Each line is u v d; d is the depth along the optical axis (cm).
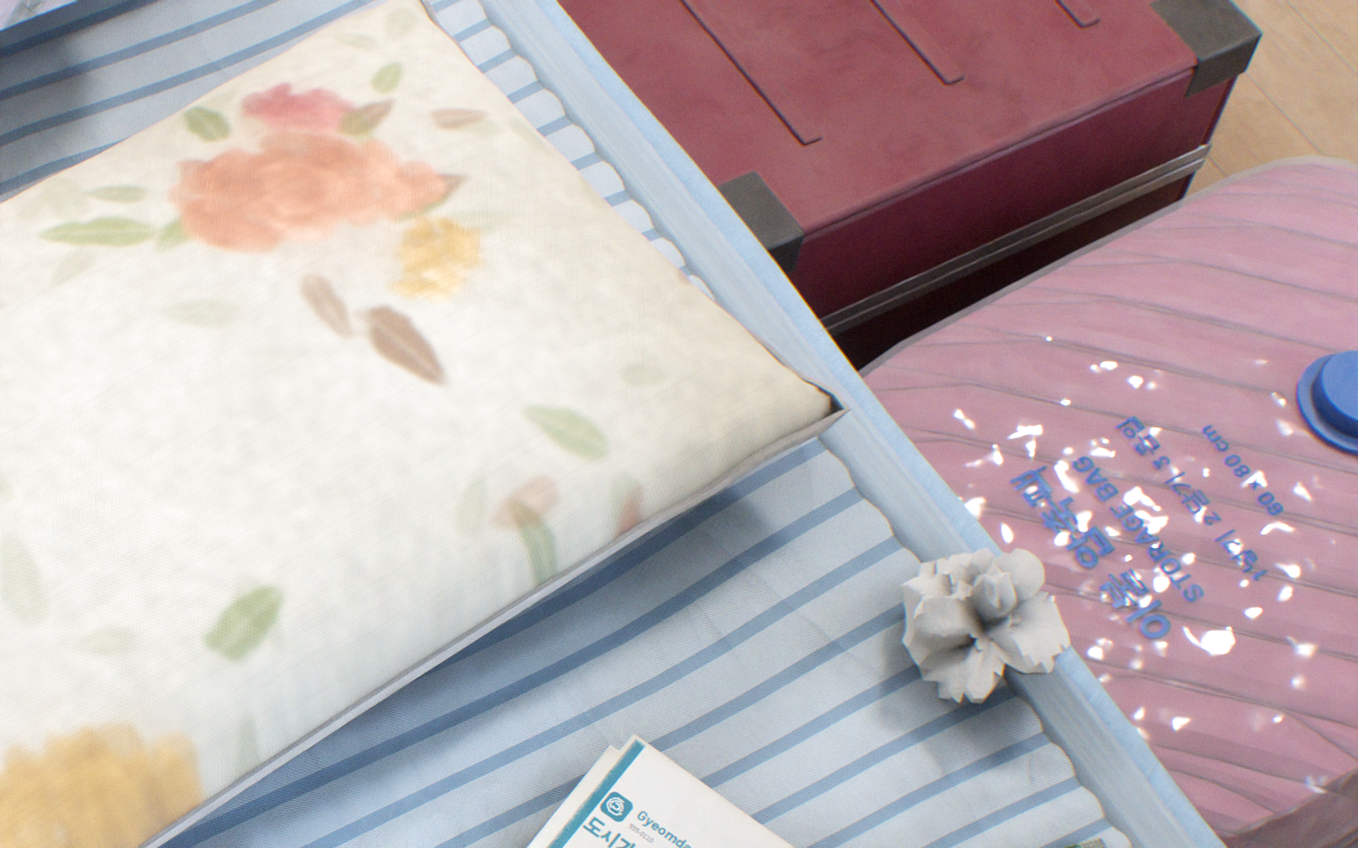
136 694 83.9
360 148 94.1
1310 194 147.5
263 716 85.8
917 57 148.6
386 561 87.0
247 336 89.2
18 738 83.1
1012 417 139.5
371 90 96.6
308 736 87.7
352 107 95.7
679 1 151.0
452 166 94.2
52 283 90.3
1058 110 146.4
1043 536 135.8
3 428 87.2
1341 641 132.2
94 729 83.5
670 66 148.5
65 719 83.4
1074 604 133.7
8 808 82.8
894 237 147.9
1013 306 144.7
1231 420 139.1
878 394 141.9
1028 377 140.7
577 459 89.4
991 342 142.7
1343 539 135.2
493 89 98.5
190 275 90.4
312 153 94.0
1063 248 159.5
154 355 88.8
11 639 84.1
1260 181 149.0
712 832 88.6
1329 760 130.3
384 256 90.9
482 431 88.5
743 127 146.2
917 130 145.9
